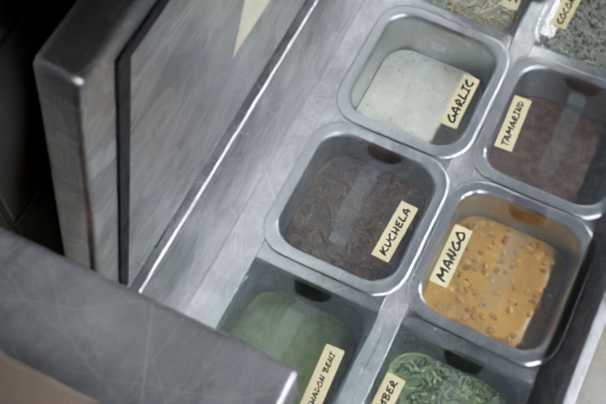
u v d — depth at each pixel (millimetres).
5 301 450
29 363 438
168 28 518
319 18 1002
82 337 443
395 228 1025
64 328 445
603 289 961
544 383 960
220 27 639
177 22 529
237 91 831
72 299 451
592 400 975
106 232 624
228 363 439
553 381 961
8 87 629
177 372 437
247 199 1036
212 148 858
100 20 444
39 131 692
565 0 1159
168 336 444
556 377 963
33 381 372
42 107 468
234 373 437
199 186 876
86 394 432
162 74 555
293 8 897
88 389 433
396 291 1000
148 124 583
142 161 619
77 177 523
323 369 956
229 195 963
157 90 563
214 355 441
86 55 437
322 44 1059
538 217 1043
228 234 1023
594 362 992
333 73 1116
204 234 938
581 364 917
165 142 656
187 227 877
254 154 986
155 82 549
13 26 605
